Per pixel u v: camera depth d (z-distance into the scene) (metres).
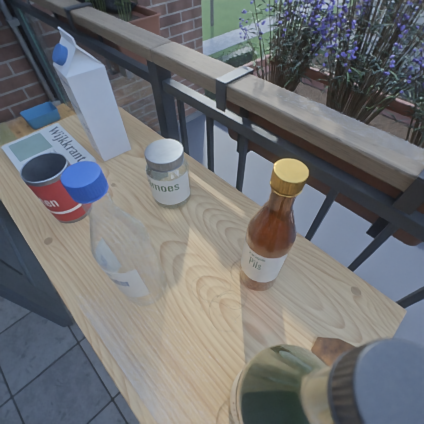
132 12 0.872
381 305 0.375
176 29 1.702
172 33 1.699
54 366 1.091
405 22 0.347
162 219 0.471
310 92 0.541
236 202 0.496
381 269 1.428
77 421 0.979
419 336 1.216
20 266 1.093
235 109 0.563
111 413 0.994
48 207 0.431
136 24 0.765
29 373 1.075
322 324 0.360
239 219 0.471
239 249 0.433
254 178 1.862
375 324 0.359
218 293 0.388
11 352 1.123
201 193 0.510
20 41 1.162
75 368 1.087
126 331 0.355
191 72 0.477
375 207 0.383
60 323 1.133
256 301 0.380
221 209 0.485
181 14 1.665
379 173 0.328
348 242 1.535
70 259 0.422
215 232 0.454
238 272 0.408
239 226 0.462
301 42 0.439
